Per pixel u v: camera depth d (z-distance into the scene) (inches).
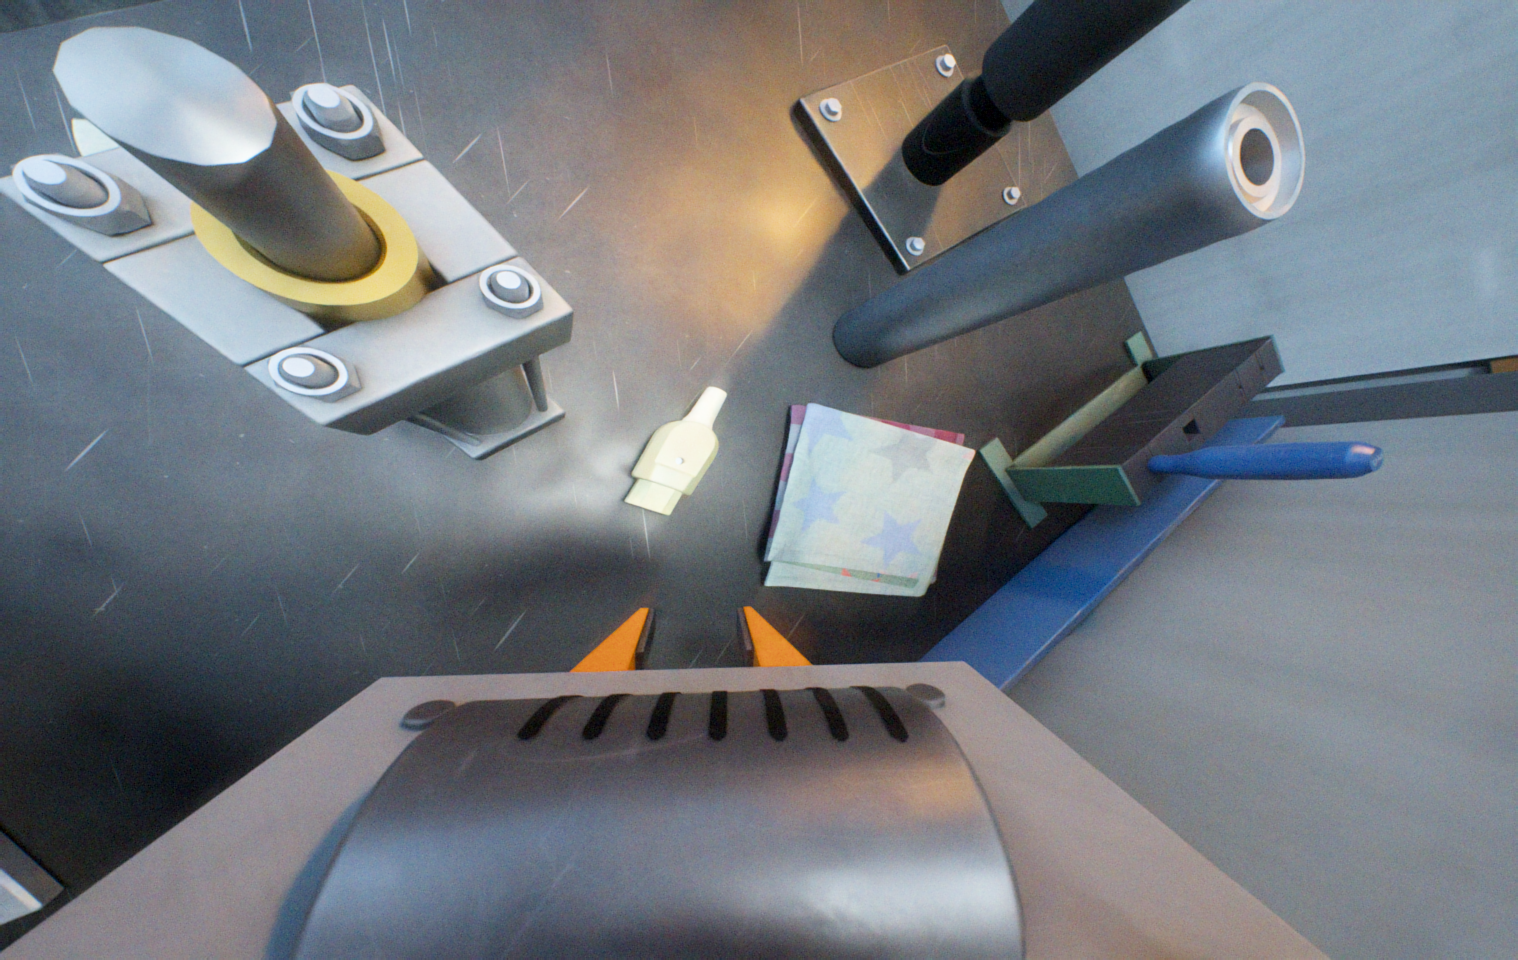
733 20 10.42
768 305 11.49
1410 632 9.79
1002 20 13.24
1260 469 10.28
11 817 7.51
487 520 9.65
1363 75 32.04
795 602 12.74
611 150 9.77
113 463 7.50
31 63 6.75
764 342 11.56
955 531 14.72
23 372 7.04
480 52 8.74
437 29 8.46
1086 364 16.22
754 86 10.76
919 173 12.08
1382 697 9.08
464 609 9.67
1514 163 30.87
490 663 9.97
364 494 8.81
